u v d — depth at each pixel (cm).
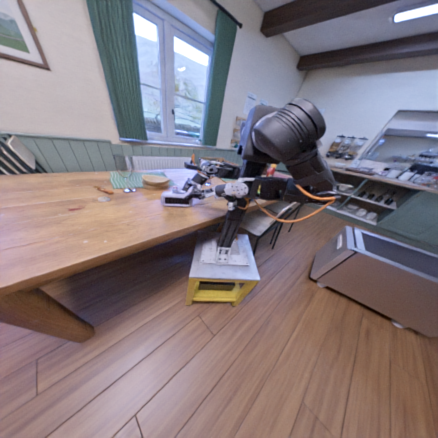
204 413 56.3
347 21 150.3
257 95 215.7
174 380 62.6
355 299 100.6
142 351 69.0
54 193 62.0
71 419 51.2
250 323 86.1
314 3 129.8
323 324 91.6
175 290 97.0
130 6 99.1
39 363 61.3
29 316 41.4
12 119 102.0
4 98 95.4
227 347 74.8
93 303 83.5
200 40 147.2
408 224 191.3
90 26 98.5
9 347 64.0
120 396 57.0
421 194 174.8
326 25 159.2
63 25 92.6
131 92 124.5
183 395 59.4
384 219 206.4
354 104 224.0
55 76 102.0
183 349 71.7
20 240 38.6
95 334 71.9
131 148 157.0
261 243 154.7
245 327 83.9
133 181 86.9
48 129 114.6
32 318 42.4
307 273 127.1
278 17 149.3
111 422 51.8
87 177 82.3
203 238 87.2
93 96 118.4
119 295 89.2
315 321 92.5
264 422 56.5
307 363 73.9
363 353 81.1
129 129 139.0
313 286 116.0
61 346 66.6
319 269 106.0
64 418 51.2
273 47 185.8
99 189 69.7
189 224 56.3
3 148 81.3
